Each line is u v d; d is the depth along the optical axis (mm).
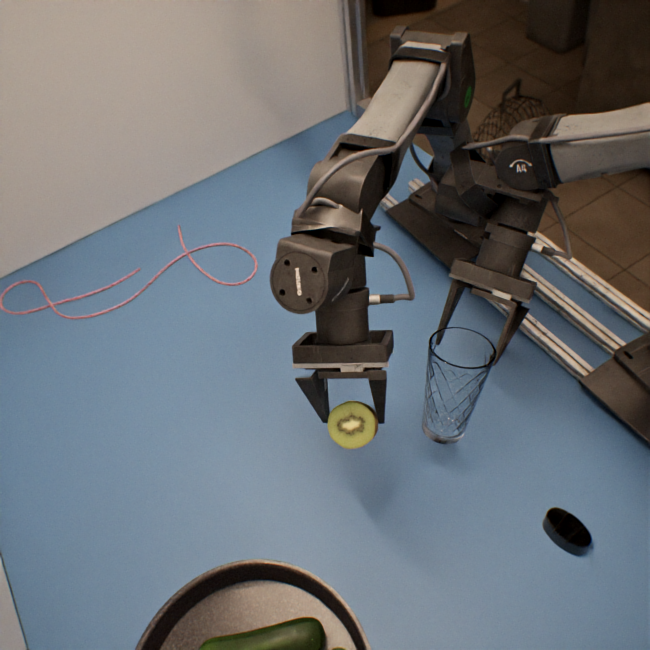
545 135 667
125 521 886
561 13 2881
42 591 839
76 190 1202
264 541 843
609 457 854
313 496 873
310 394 689
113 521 888
